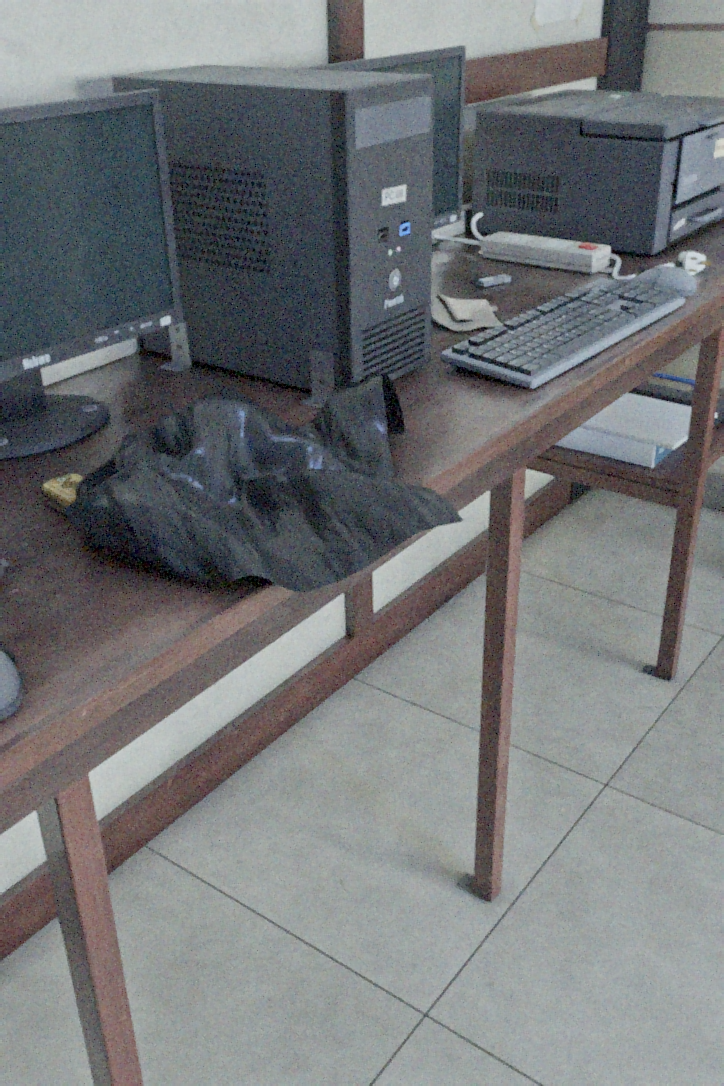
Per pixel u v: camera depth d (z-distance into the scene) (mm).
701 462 2008
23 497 1088
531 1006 1564
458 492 1214
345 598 2206
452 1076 1470
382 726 2138
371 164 1184
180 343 1421
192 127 1264
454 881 1777
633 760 2033
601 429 2195
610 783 1978
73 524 939
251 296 1314
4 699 761
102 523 933
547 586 2597
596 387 1386
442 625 2456
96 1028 993
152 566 936
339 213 1184
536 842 1851
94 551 985
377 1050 1507
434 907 1729
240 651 962
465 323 1558
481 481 1252
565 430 1406
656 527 2851
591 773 2003
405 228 1275
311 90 1145
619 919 1701
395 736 2110
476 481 1242
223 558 899
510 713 1579
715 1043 1506
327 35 1709
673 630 2190
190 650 865
